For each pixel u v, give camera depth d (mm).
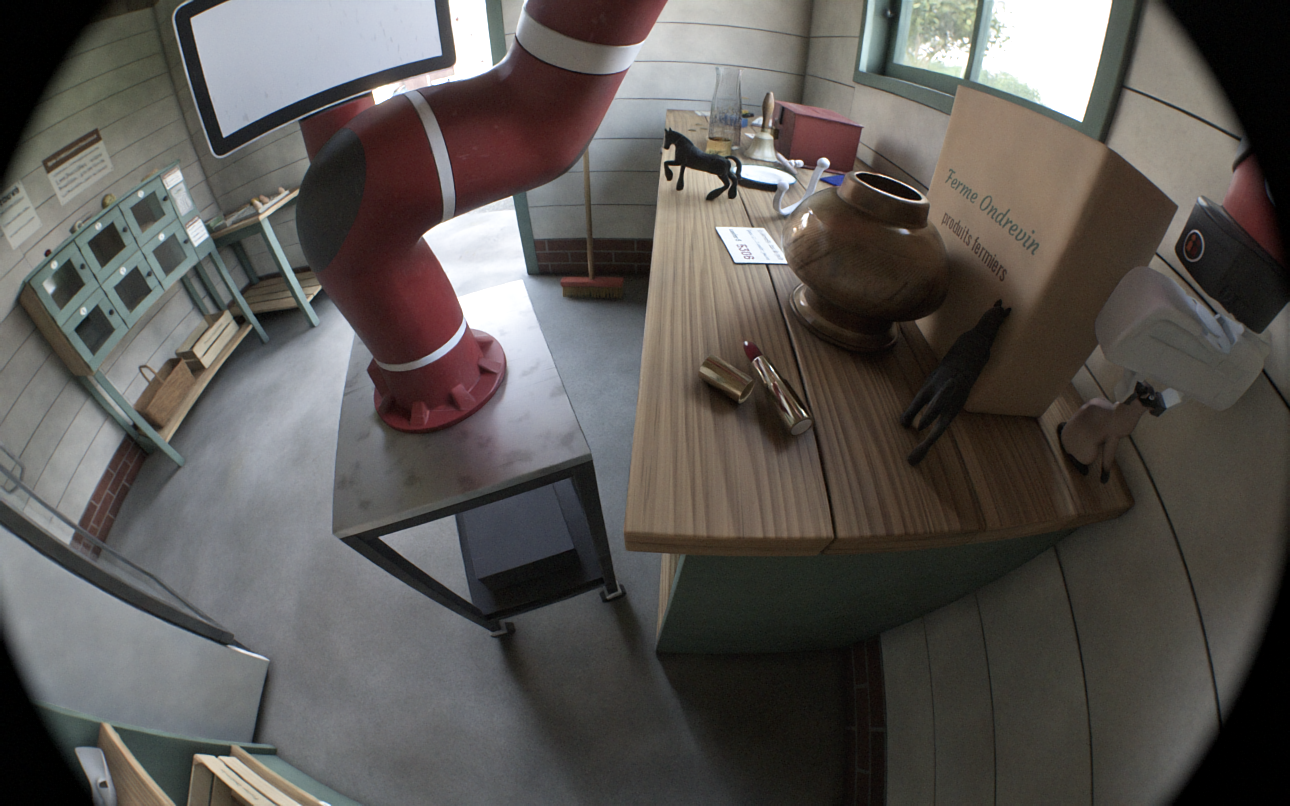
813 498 251
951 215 292
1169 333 114
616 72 263
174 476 1213
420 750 718
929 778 394
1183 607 108
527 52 233
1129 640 163
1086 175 124
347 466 452
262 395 1571
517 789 679
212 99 147
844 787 636
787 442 281
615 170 1638
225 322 1600
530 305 662
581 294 1919
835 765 684
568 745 768
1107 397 268
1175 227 130
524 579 845
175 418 1251
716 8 1030
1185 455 144
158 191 859
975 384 278
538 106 274
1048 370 240
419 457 463
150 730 256
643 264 2022
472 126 259
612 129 1487
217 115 160
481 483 441
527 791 677
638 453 278
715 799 663
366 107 258
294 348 1807
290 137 1368
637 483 263
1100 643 203
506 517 854
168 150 1030
